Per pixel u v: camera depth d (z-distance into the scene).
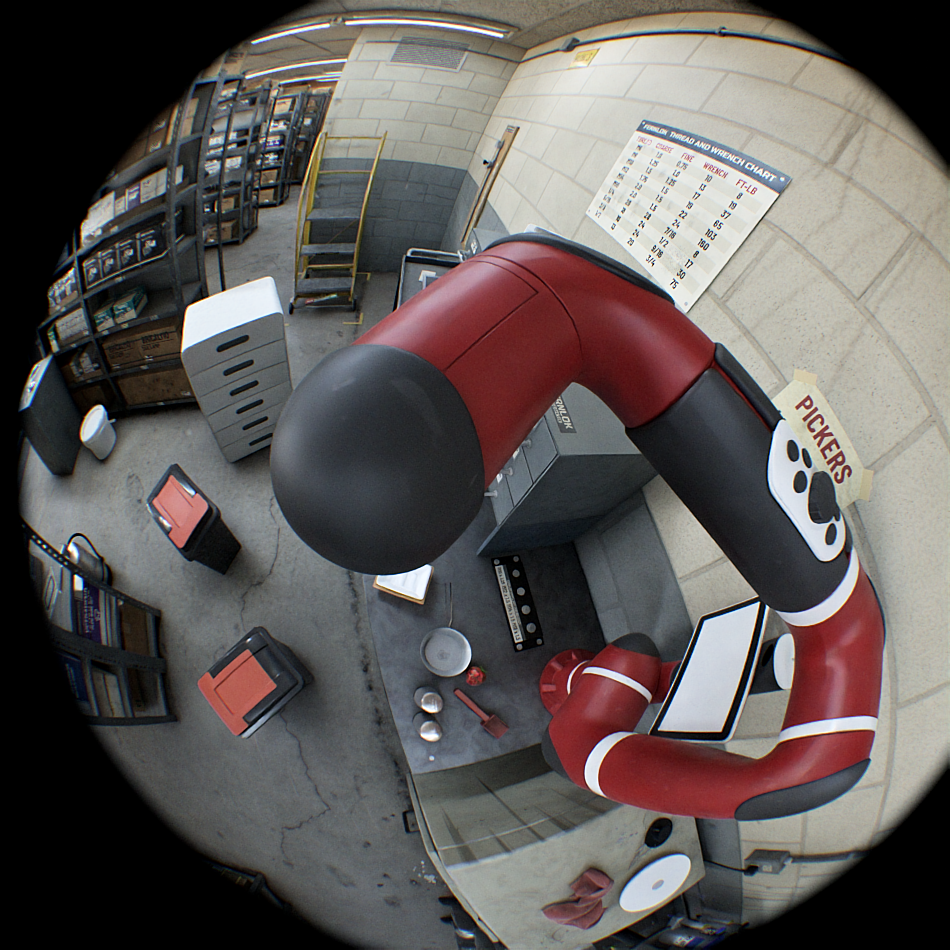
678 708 0.391
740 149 0.368
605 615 0.880
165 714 0.473
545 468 0.540
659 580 0.711
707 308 0.563
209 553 0.952
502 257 0.130
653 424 0.168
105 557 0.646
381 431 0.093
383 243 2.574
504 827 0.419
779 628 0.435
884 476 0.287
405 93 1.272
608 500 0.753
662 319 0.146
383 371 0.098
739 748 0.435
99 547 0.628
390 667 0.634
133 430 1.067
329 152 1.519
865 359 0.299
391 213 2.323
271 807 0.558
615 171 0.706
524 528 0.763
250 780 0.602
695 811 0.160
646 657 0.490
